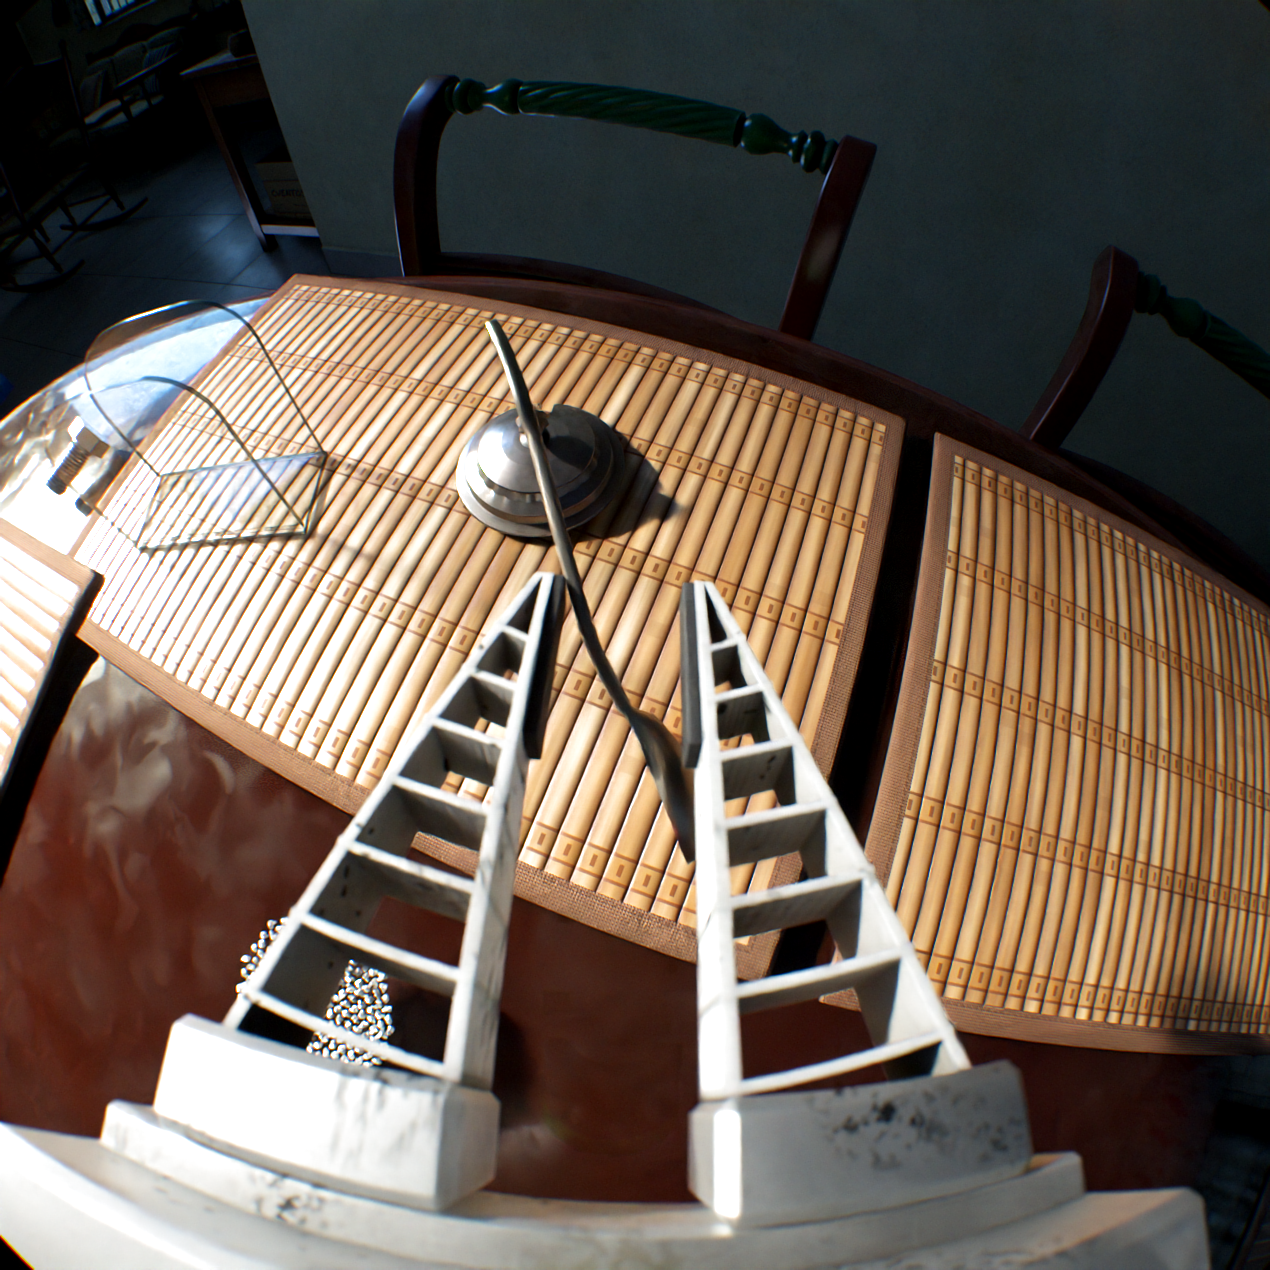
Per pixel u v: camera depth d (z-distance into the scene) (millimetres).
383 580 258
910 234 892
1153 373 856
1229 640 268
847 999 198
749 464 291
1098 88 495
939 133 698
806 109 756
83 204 2056
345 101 947
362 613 251
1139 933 204
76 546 260
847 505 284
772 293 1144
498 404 301
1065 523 291
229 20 1525
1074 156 613
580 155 984
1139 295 316
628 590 261
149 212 1852
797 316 410
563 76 824
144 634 241
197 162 2070
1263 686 257
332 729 230
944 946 206
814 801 67
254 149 2053
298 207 1434
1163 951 200
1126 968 198
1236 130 409
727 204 990
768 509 281
